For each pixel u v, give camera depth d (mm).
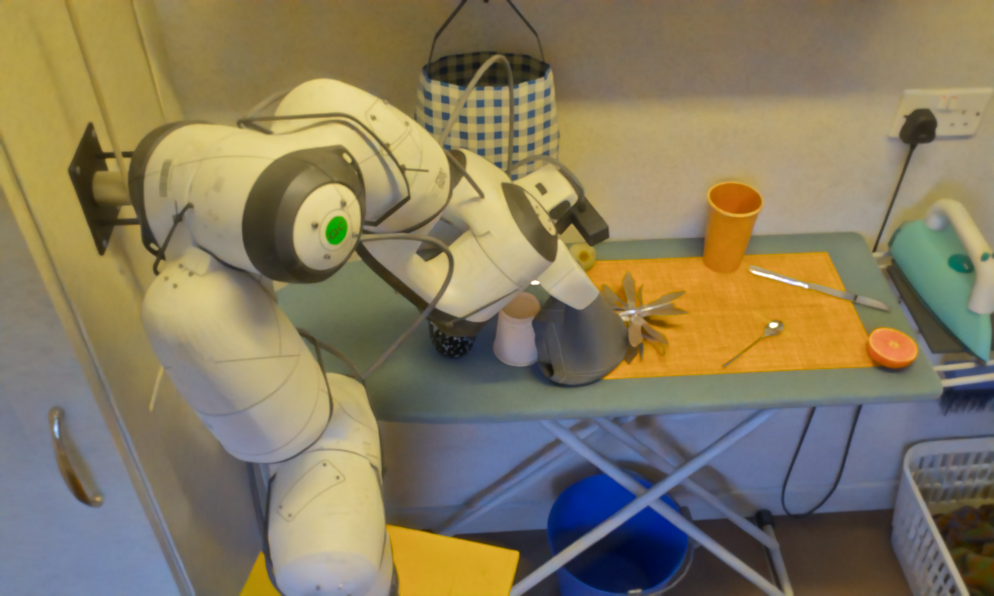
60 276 940
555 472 2123
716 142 1539
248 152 734
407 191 850
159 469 1223
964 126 1546
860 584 2162
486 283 1079
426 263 1100
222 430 815
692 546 1949
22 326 952
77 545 1232
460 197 1080
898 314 1537
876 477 2239
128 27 1192
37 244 903
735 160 1567
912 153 1555
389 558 1052
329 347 907
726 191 1570
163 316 742
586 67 1425
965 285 1491
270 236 702
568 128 1497
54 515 1184
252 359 772
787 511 2269
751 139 1540
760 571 2181
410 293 1032
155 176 766
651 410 1391
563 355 1424
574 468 2118
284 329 804
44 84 931
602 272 1595
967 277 1503
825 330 1506
